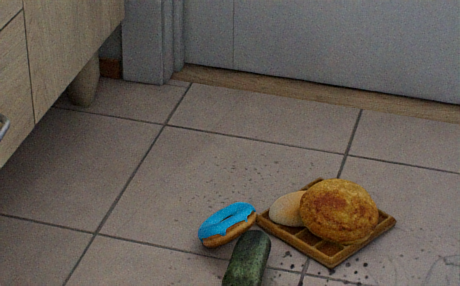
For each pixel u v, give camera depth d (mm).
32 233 1664
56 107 1989
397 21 1934
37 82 1610
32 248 1632
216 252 1631
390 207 1732
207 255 1628
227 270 1528
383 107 1989
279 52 2040
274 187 1777
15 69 1525
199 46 2083
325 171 1817
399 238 1663
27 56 1564
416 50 1955
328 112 1979
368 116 1969
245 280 1504
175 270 1594
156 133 1913
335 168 1825
